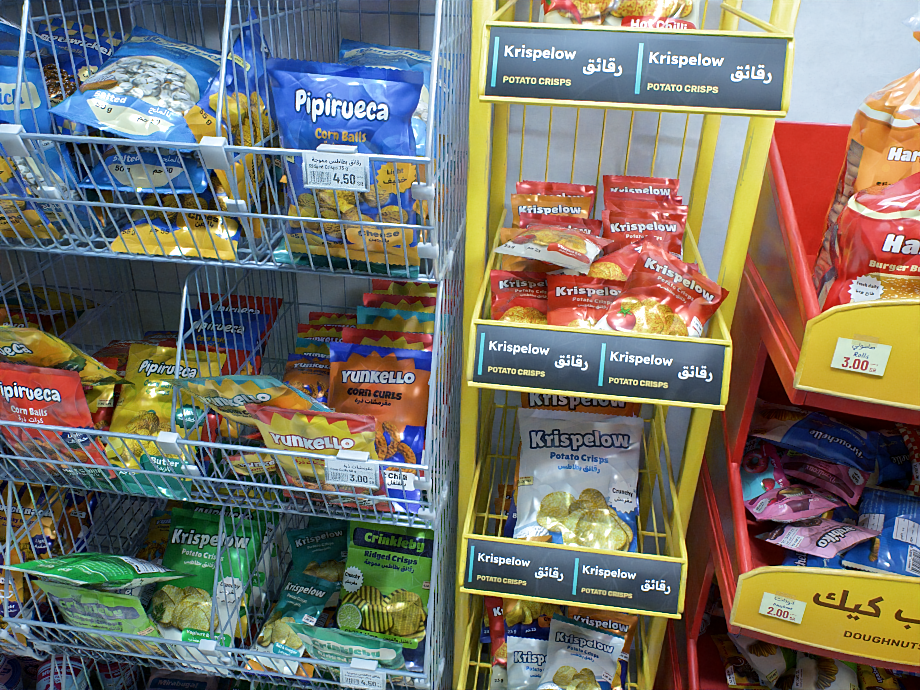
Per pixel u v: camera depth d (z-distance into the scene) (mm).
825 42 1204
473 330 930
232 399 995
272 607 1473
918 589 908
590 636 1277
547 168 1284
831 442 1123
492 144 1268
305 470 1048
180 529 1452
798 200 1126
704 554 1212
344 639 1168
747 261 1106
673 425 1568
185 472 1098
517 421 1616
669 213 1175
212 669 1368
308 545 1518
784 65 751
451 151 986
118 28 1346
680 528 1097
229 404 1011
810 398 840
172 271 1561
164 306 1603
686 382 902
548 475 1109
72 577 1178
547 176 1364
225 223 911
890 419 822
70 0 1335
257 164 980
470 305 1053
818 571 931
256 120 963
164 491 1179
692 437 1103
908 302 759
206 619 1377
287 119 832
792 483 1167
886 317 771
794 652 1327
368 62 963
